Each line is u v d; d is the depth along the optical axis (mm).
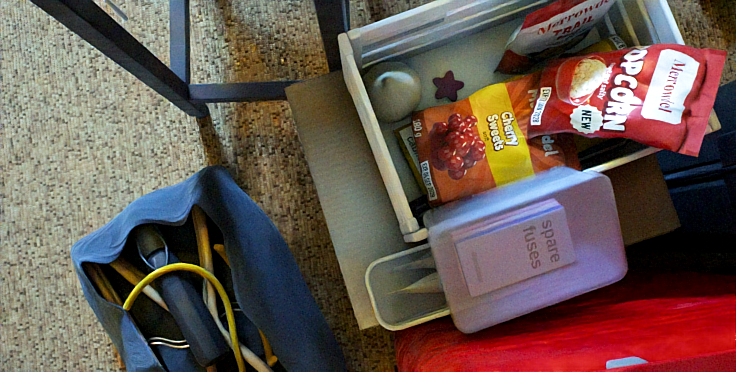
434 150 688
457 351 528
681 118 561
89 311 1062
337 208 765
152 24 1104
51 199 1079
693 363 403
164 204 936
